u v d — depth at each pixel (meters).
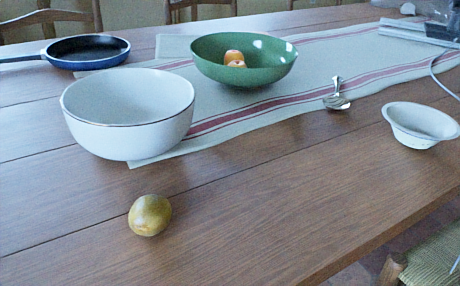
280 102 0.740
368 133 0.655
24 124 0.621
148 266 0.392
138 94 0.654
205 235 0.433
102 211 0.458
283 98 0.757
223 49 0.888
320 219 0.465
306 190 0.512
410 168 0.570
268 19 1.298
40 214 0.447
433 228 1.499
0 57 0.810
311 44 1.075
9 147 0.562
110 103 0.638
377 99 0.779
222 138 0.613
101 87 0.620
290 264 0.404
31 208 0.455
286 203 0.487
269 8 3.602
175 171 0.533
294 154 0.586
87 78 0.596
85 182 0.503
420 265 0.788
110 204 0.469
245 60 0.885
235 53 0.816
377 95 0.796
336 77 0.851
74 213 0.452
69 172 0.519
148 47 0.983
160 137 0.506
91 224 0.439
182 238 0.427
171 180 0.515
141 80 0.644
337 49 1.047
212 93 0.761
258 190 0.506
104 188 0.495
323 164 0.567
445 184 0.539
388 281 0.804
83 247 0.409
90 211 0.457
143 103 0.659
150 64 0.877
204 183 0.513
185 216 0.457
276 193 0.503
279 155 0.582
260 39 0.886
